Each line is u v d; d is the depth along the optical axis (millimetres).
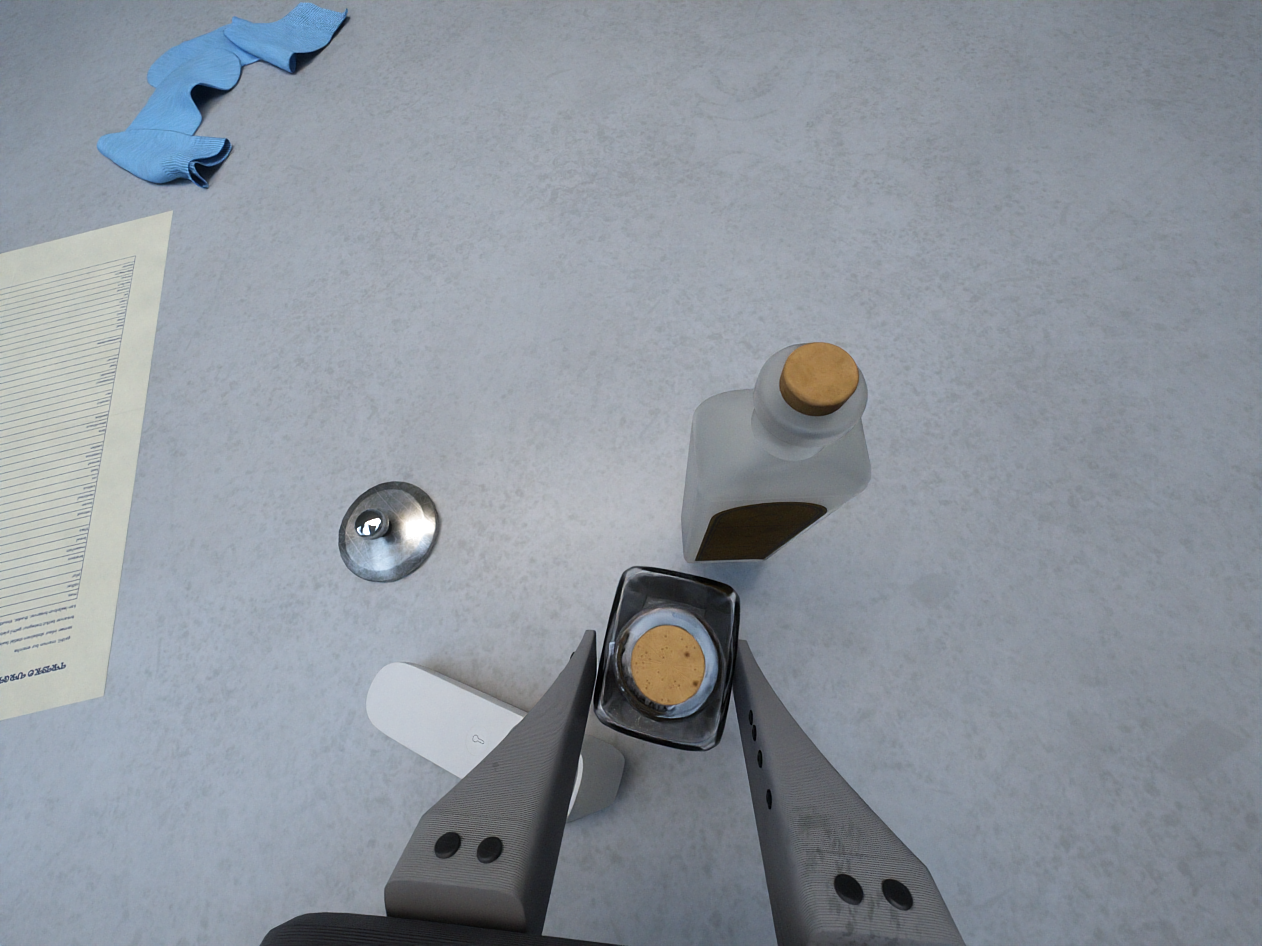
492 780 99
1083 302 324
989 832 236
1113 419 297
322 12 518
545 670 280
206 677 298
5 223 457
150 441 359
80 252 433
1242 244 327
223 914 255
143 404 371
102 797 280
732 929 233
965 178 368
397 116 454
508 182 412
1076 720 248
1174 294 320
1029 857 232
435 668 286
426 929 72
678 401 329
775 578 285
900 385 317
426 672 261
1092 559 272
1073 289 328
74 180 468
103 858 270
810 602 279
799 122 403
